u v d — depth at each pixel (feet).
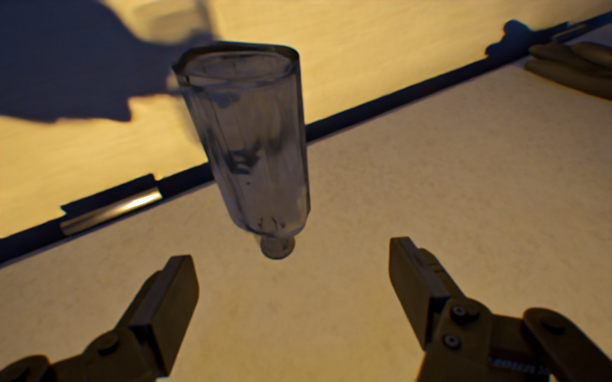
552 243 0.765
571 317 0.644
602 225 0.793
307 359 0.613
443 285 0.312
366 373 0.592
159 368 0.305
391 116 1.162
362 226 0.825
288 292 0.710
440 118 1.139
